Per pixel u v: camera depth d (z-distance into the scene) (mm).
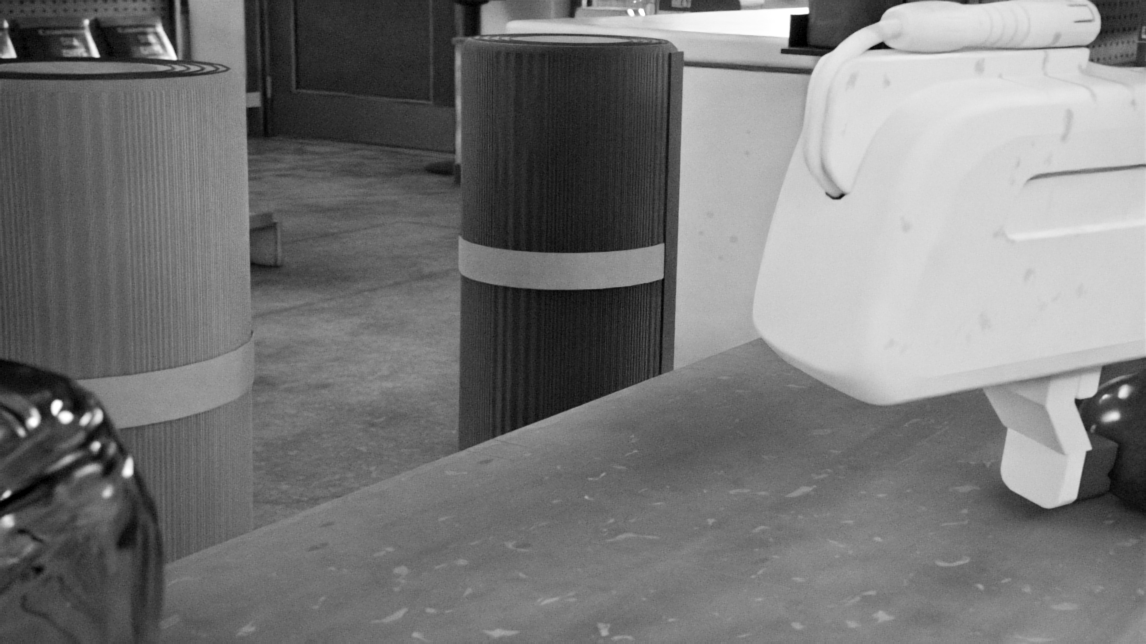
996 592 312
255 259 3910
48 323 465
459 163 5191
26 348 466
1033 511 357
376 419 2691
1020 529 346
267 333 3246
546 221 666
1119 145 298
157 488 488
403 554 325
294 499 2313
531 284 672
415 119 5901
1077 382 328
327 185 5134
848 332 284
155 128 466
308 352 3106
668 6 5154
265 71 6229
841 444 400
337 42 6045
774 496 362
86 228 462
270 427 2640
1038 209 296
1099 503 363
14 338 466
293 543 330
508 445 393
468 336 699
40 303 463
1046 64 300
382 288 3672
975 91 282
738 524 344
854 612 301
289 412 2722
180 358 485
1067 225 302
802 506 356
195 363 489
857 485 370
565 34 727
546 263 669
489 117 667
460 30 5701
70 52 3622
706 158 2348
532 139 660
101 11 3753
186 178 476
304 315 3402
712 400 435
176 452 490
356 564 319
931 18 280
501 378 687
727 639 289
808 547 332
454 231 4392
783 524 345
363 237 4277
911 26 278
